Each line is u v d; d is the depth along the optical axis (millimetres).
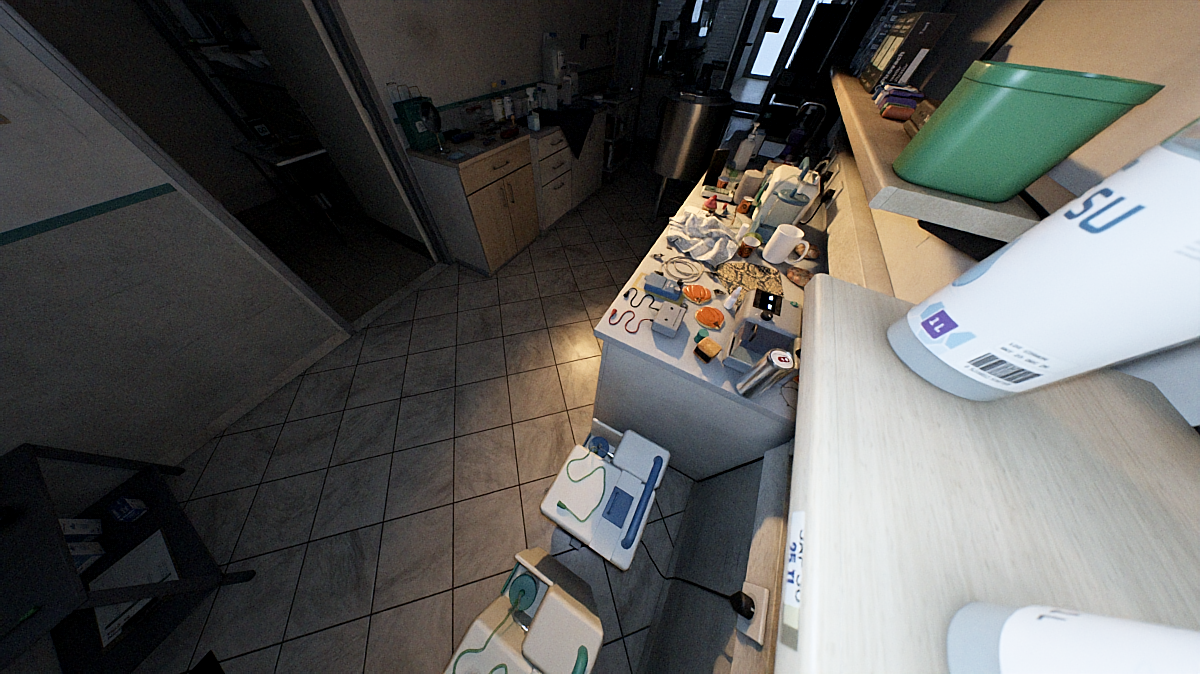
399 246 2433
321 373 1605
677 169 2362
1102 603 130
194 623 935
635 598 1036
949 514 154
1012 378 174
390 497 1220
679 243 1008
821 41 4734
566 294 2095
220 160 2501
